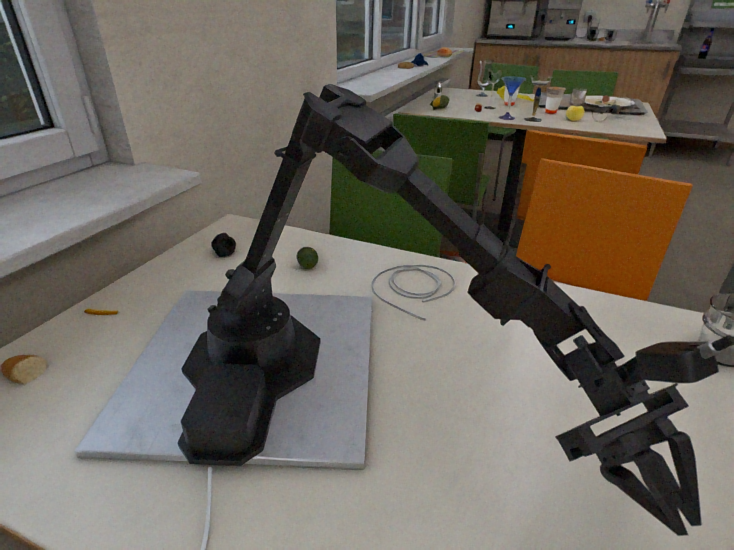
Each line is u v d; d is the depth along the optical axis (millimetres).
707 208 3190
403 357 765
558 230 1440
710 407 683
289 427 622
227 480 571
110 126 1069
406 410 668
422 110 2385
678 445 441
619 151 1586
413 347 787
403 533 518
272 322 686
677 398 484
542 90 4215
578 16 4124
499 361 760
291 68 1616
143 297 906
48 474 577
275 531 518
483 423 650
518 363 757
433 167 1426
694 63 3808
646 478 419
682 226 2939
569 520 534
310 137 463
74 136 1003
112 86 1009
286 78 1601
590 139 1614
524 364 755
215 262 1026
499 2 4249
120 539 510
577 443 430
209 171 1341
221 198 1416
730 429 650
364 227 1571
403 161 482
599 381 474
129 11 1004
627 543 513
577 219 1402
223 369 640
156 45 1085
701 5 3982
